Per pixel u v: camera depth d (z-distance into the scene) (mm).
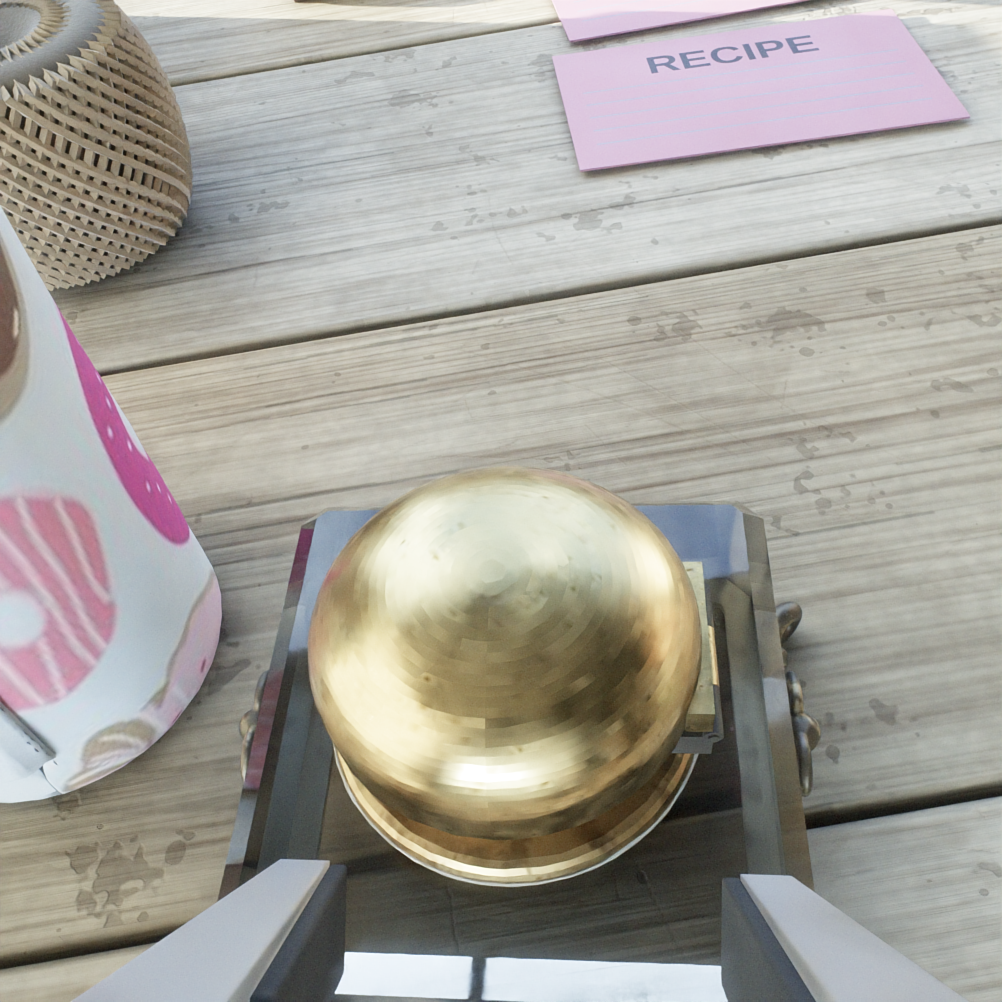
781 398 261
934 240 294
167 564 199
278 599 237
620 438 258
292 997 85
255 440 271
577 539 126
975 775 194
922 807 197
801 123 333
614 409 265
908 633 215
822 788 196
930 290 281
